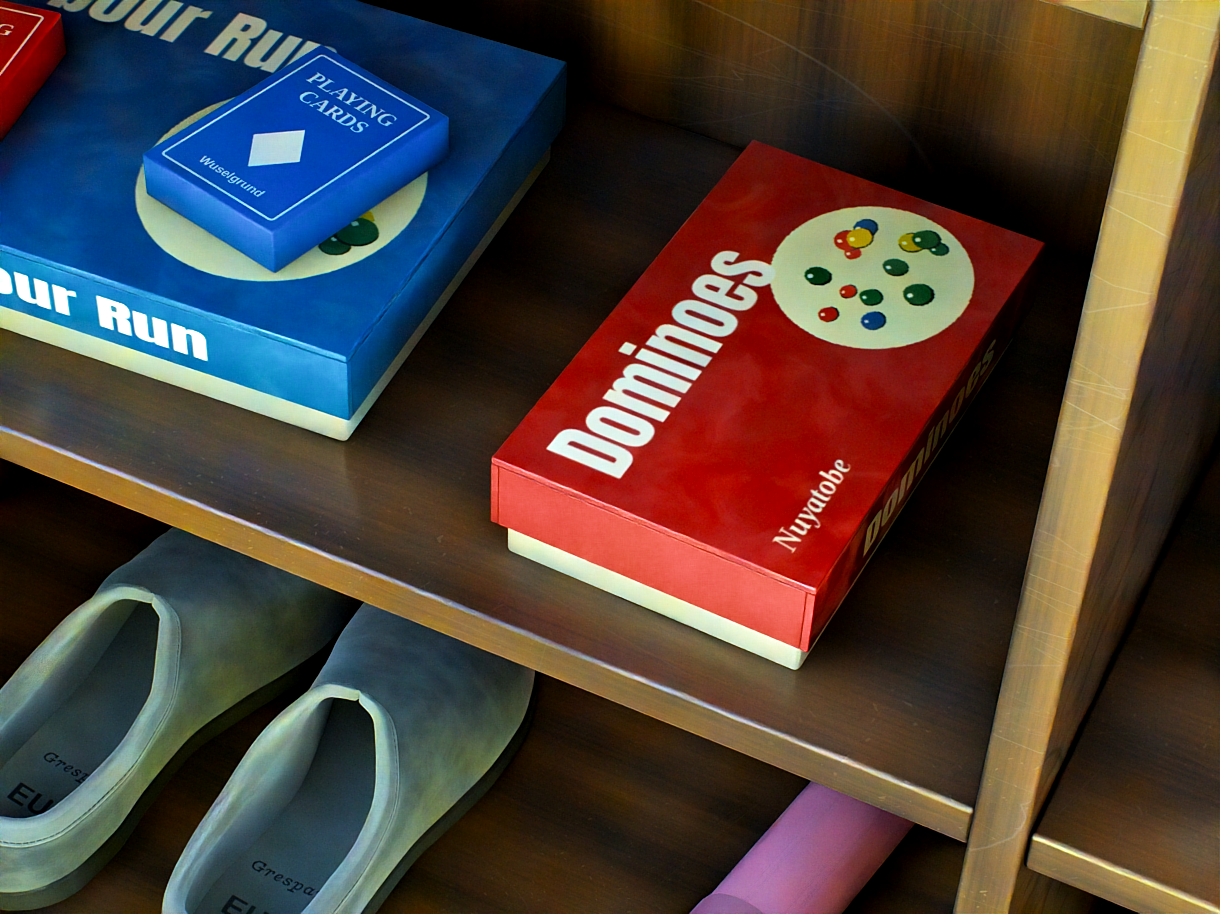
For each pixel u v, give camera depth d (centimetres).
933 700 89.1
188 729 126.2
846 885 119.9
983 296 96.5
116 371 98.7
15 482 140.3
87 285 95.8
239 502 94.2
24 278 97.0
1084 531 75.1
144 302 95.2
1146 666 90.6
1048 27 99.4
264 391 95.8
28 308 98.0
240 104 99.5
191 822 125.2
